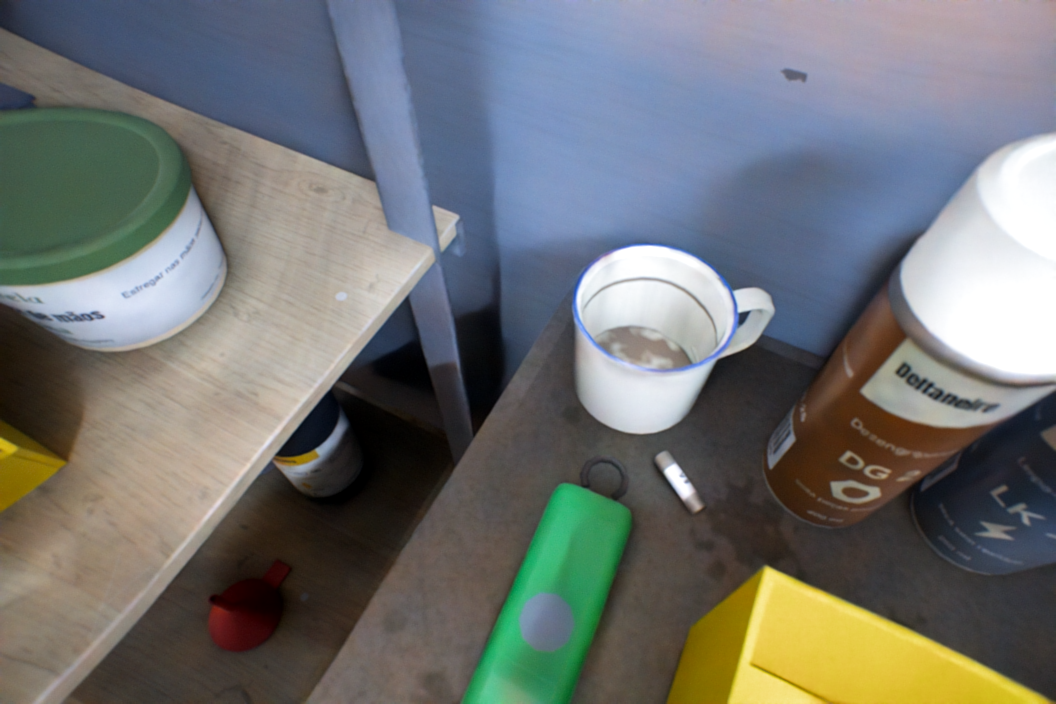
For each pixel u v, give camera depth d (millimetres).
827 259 369
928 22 258
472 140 433
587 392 359
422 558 329
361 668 300
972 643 310
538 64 360
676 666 302
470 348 680
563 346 406
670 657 304
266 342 369
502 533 337
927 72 270
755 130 328
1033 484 266
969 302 195
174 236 332
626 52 328
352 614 673
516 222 478
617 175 395
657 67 327
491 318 608
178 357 363
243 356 363
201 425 338
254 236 417
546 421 375
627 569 327
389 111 332
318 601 680
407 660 302
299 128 518
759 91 311
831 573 327
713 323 350
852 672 243
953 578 327
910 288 216
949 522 315
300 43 439
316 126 505
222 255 392
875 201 326
